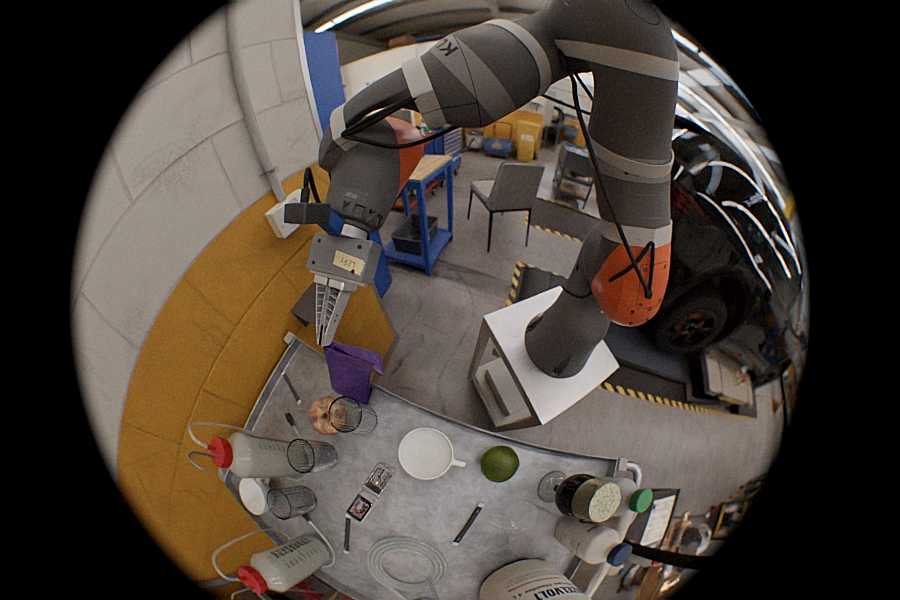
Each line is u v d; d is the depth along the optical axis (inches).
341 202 9.29
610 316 11.87
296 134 13.14
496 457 11.18
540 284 64.41
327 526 9.22
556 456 12.53
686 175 16.38
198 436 8.83
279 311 19.62
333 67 17.14
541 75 4.64
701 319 27.49
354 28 85.53
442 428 14.83
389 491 11.80
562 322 18.07
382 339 46.85
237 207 11.29
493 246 78.01
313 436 14.09
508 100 5.92
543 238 81.06
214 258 10.69
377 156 8.93
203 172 6.72
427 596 5.33
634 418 37.37
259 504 8.40
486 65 4.36
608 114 4.57
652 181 5.50
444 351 54.58
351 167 8.90
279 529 7.78
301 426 14.51
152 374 4.95
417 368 52.15
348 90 141.42
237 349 14.76
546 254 75.06
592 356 22.57
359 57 137.51
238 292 14.01
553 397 20.32
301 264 21.01
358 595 4.51
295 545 5.86
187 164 4.96
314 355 18.70
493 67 4.39
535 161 151.84
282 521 8.46
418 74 5.13
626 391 42.48
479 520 10.16
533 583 3.98
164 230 5.23
